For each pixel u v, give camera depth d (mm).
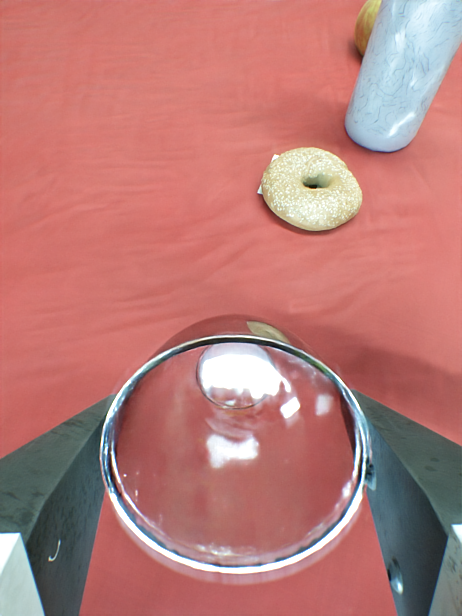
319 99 488
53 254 356
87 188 396
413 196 417
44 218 375
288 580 249
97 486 107
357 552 259
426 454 91
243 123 458
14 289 337
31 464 90
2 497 79
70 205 384
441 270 373
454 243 389
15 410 289
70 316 328
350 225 393
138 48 517
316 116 472
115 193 395
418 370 323
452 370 324
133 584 244
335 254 374
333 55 536
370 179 426
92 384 301
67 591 87
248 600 243
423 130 470
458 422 304
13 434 281
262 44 539
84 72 486
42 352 311
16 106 449
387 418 109
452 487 79
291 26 565
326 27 569
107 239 368
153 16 556
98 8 558
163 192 400
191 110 464
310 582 249
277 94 488
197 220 385
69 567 88
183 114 459
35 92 463
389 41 367
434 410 307
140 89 477
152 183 405
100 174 406
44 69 484
